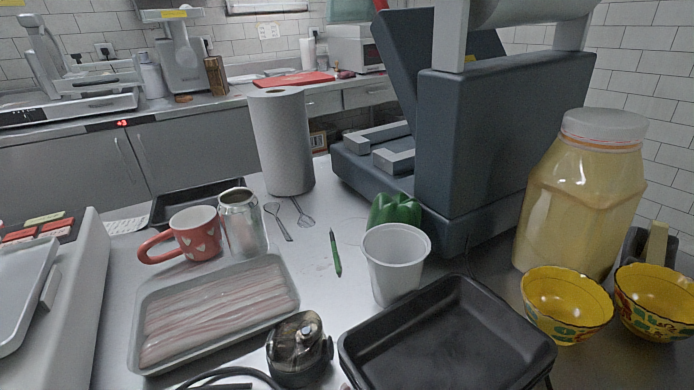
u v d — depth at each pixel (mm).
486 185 501
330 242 611
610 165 376
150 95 1854
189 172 1771
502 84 429
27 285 382
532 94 470
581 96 539
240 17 2204
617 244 444
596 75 1722
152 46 2026
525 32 1981
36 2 1710
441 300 434
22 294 369
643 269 434
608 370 374
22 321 326
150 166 1620
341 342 358
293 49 2460
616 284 405
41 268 393
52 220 538
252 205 527
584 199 390
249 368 391
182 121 1657
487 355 369
